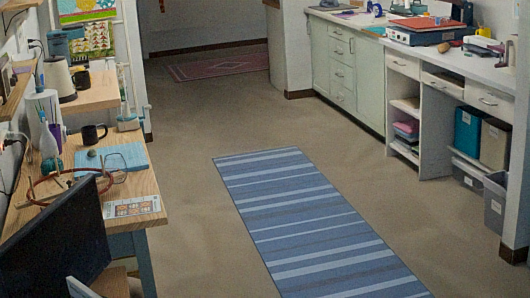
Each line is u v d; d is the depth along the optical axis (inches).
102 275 73.03
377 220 132.87
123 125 109.67
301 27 219.35
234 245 126.98
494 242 119.27
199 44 327.79
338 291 107.91
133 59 182.67
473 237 122.05
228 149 181.68
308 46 222.58
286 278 113.32
